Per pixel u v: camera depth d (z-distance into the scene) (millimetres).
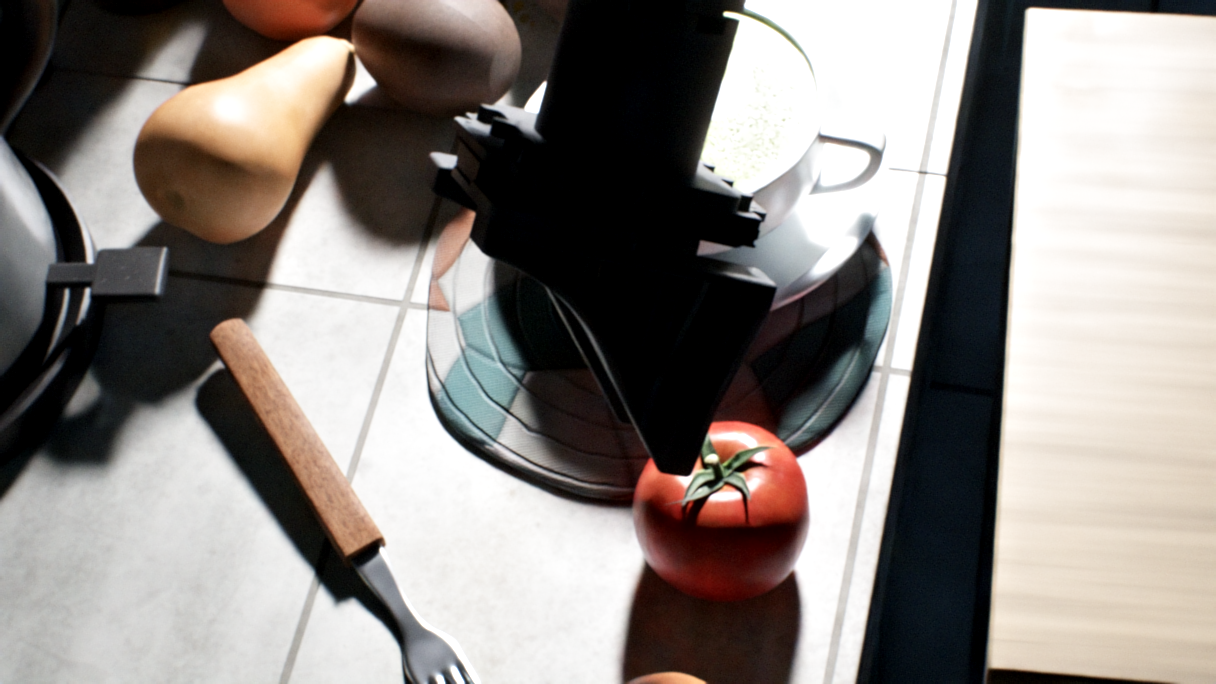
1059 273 942
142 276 948
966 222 1961
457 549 914
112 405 964
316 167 1024
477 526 919
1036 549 875
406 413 950
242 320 962
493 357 958
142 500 938
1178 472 888
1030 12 1018
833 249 951
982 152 1999
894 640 1756
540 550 911
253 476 940
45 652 904
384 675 887
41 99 1059
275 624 902
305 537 922
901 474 966
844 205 977
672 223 802
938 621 1762
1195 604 857
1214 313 925
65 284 951
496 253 746
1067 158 973
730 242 782
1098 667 847
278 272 995
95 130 1046
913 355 946
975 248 1945
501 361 957
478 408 945
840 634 880
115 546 927
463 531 918
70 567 924
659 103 768
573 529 915
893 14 1045
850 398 934
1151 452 894
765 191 914
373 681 886
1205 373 911
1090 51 1003
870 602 890
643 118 768
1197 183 961
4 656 904
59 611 913
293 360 969
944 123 1009
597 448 931
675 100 769
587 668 881
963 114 1052
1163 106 984
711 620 888
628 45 762
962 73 1023
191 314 986
